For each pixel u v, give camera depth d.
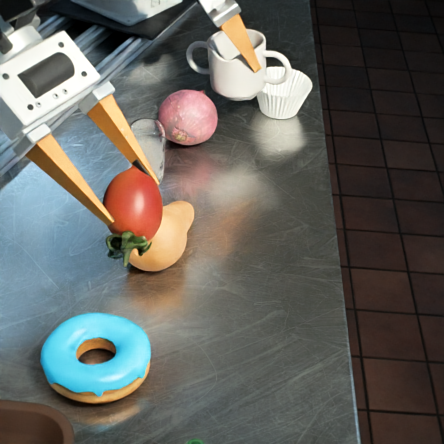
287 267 0.918
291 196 1.016
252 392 0.782
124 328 0.785
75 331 0.781
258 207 0.995
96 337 0.787
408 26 3.426
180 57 1.257
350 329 2.099
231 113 1.148
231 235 0.952
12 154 1.010
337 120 2.841
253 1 1.423
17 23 0.737
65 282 0.875
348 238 2.369
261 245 0.943
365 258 2.309
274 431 0.750
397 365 2.019
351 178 2.591
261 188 1.024
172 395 0.773
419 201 2.532
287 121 1.143
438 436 1.868
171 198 0.996
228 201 0.999
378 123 2.848
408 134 2.806
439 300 2.203
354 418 0.768
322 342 0.837
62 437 0.706
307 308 0.872
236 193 1.012
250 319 0.854
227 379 0.792
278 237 0.955
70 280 0.878
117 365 0.749
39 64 0.759
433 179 2.619
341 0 3.571
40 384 0.772
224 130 1.115
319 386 0.793
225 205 0.993
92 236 0.934
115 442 0.729
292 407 0.772
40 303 0.850
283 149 1.091
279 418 0.762
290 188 1.028
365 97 2.970
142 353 0.766
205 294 0.877
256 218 0.979
